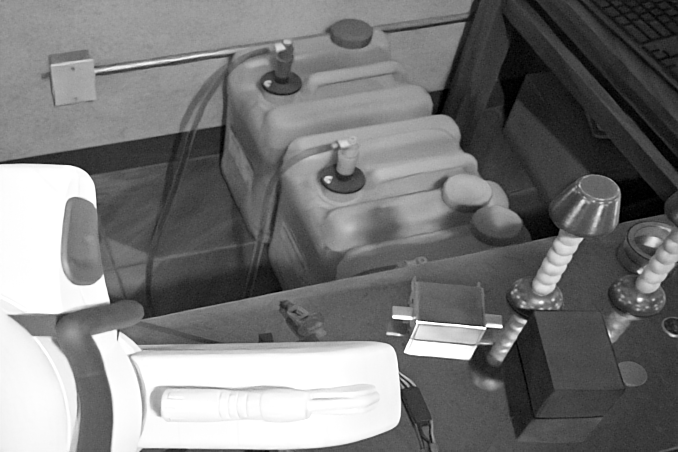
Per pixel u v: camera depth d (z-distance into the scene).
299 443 0.327
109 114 1.947
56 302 0.292
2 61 1.759
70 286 0.302
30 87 1.830
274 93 1.747
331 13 1.886
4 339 0.270
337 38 1.826
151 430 0.341
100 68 1.820
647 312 0.842
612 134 1.621
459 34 2.038
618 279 0.861
